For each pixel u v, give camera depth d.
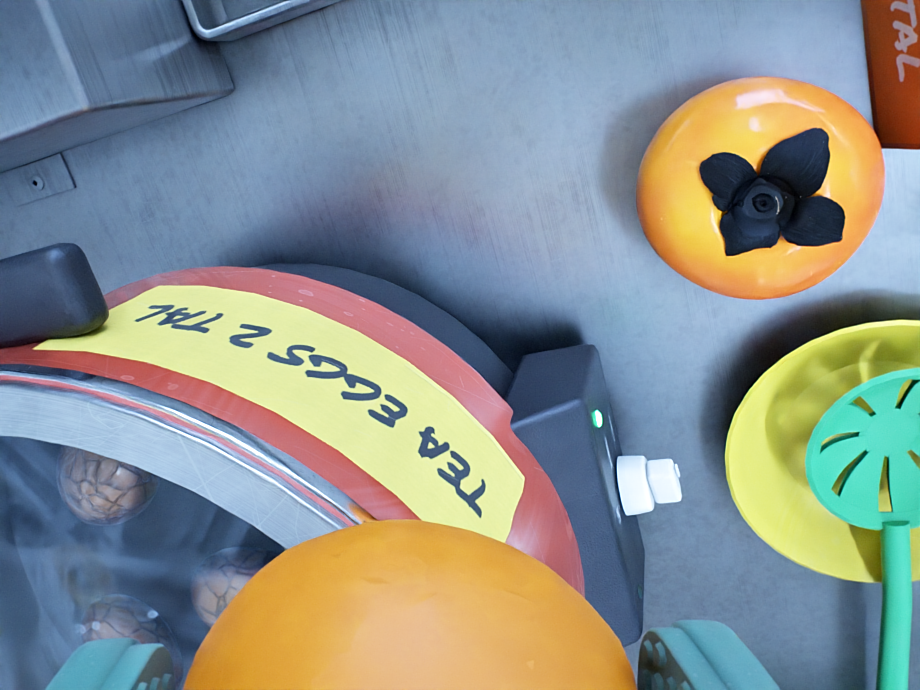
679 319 0.324
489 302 0.344
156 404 0.179
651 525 0.366
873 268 0.297
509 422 0.267
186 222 0.371
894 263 0.294
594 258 0.324
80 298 0.209
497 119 0.313
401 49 0.313
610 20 0.288
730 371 0.327
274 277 0.272
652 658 0.097
